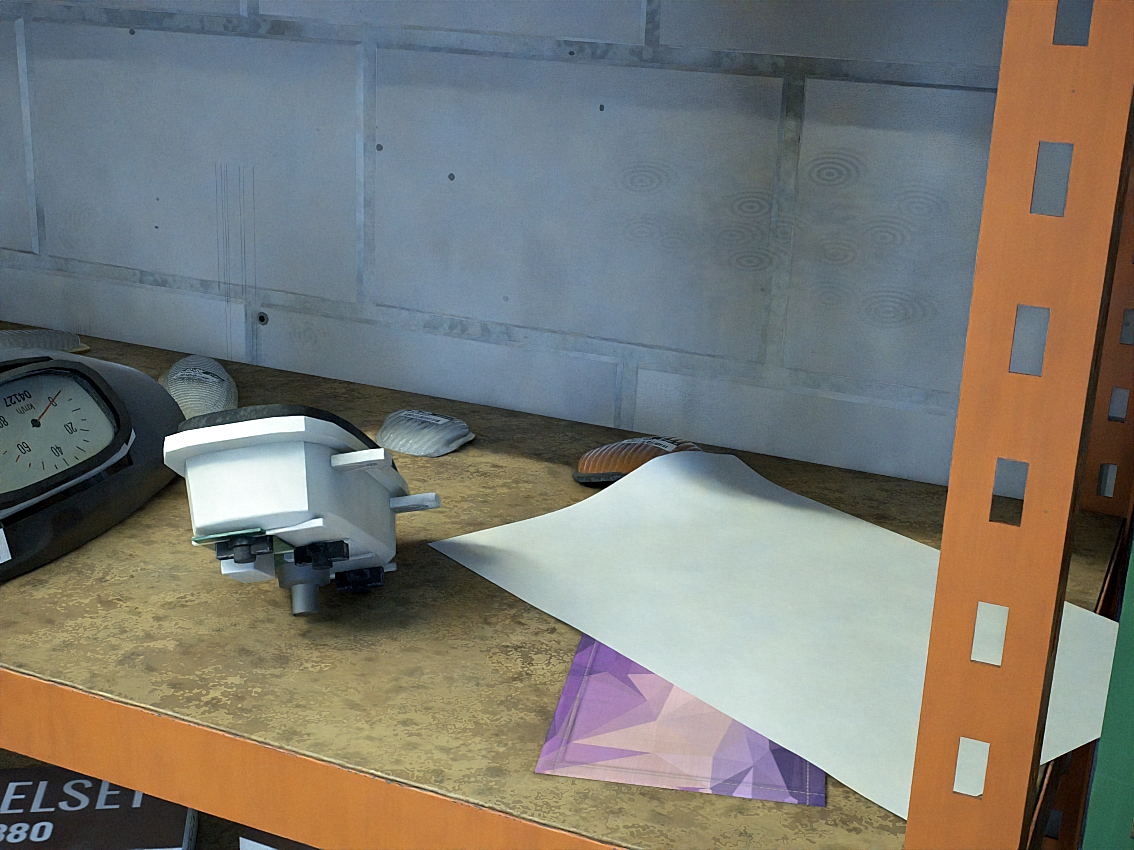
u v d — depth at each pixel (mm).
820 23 976
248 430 674
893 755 664
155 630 754
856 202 997
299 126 1161
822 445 1051
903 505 968
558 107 1067
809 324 1032
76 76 1237
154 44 1197
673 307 1071
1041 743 538
